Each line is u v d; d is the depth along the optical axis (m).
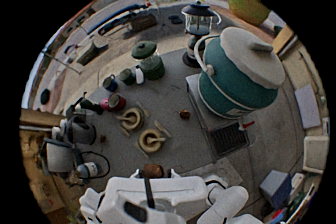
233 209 0.259
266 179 1.080
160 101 0.577
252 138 0.515
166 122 0.568
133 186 0.175
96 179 0.600
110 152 0.594
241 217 0.258
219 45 0.165
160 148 0.551
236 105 0.224
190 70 0.571
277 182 0.808
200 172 0.652
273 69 0.111
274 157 1.128
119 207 0.074
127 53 1.462
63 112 1.613
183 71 0.575
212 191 0.424
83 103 0.440
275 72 0.111
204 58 0.217
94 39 1.728
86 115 0.635
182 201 0.142
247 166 1.184
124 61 1.453
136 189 0.169
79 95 1.543
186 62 0.572
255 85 0.153
